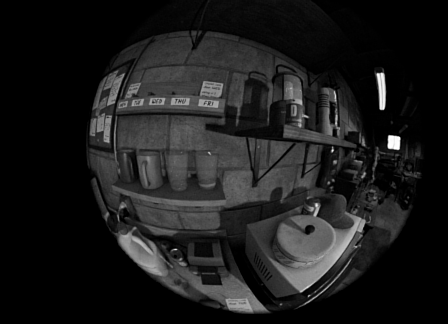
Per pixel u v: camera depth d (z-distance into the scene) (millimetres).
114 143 122
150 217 219
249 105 387
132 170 133
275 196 491
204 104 272
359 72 729
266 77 406
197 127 315
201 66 289
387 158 1821
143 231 160
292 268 118
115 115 111
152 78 200
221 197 233
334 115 384
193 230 318
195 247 199
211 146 342
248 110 388
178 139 289
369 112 1588
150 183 160
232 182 387
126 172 123
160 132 256
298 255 122
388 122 1372
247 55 355
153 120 237
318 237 164
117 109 106
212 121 335
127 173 126
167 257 123
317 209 278
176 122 280
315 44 290
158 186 186
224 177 371
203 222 340
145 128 224
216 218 366
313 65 465
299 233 195
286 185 515
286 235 194
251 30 276
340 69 914
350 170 779
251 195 429
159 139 256
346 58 279
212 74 310
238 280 137
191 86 279
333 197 320
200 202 199
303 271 98
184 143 300
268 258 165
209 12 124
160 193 170
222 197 233
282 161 484
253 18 197
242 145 391
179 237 264
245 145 396
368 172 1182
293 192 550
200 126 319
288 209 555
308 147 554
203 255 177
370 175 1125
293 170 525
